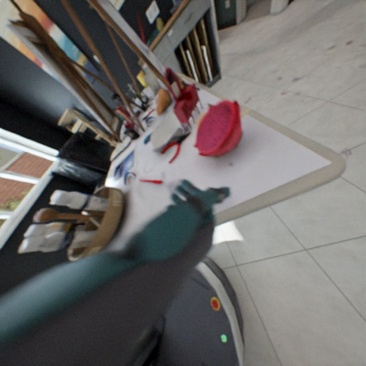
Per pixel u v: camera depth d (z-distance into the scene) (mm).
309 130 739
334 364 395
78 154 739
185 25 1162
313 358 420
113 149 1015
